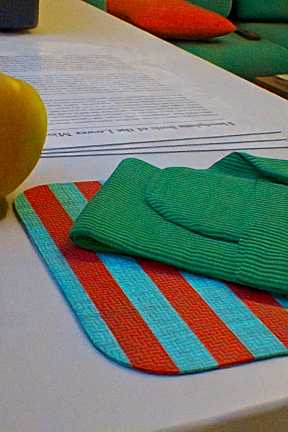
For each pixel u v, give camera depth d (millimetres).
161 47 717
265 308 270
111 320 251
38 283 273
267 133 475
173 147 433
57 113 464
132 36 755
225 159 390
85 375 224
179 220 313
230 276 283
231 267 286
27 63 581
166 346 240
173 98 528
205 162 418
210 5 2809
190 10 2367
